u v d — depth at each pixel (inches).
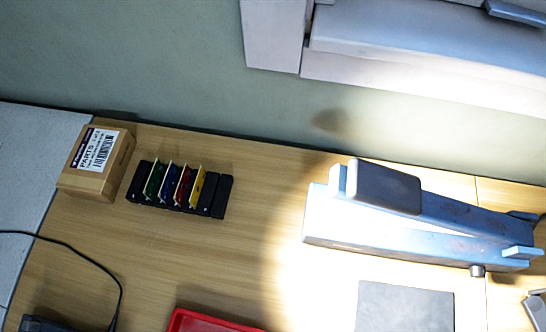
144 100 20.50
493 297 16.27
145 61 16.87
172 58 16.30
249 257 17.51
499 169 20.03
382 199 11.95
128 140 19.95
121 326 15.60
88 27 15.10
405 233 15.77
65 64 18.28
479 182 19.80
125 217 18.57
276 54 13.92
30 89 21.78
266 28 12.72
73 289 16.42
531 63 10.71
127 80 18.77
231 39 14.41
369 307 16.21
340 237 15.68
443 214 13.29
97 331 15.41
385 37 11.11
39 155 20.62
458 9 12.11
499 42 11.20
